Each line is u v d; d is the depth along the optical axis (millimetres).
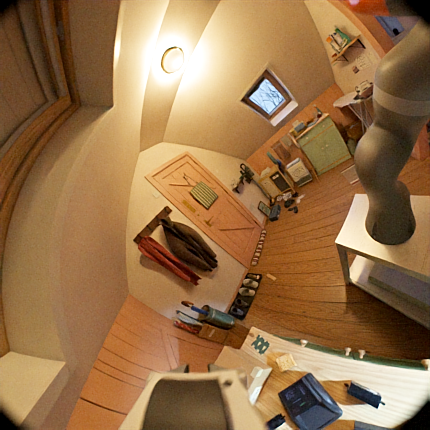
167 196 1468
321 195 1353
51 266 114
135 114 729
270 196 2633
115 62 158
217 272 1447
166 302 1025
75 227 247
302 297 741
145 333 471
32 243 89
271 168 2426
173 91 957
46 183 140
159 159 1612
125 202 1040
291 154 2049
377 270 235
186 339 669
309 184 1770
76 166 218
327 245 867
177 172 1717
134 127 840
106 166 475
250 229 2045
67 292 147
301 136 1395
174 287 1136
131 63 259
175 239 1221
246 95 1265
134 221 1181
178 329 814
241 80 941
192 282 1206
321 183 1479
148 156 1536
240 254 1727
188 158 1898
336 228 867
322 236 990
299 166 1712
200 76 859
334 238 831
